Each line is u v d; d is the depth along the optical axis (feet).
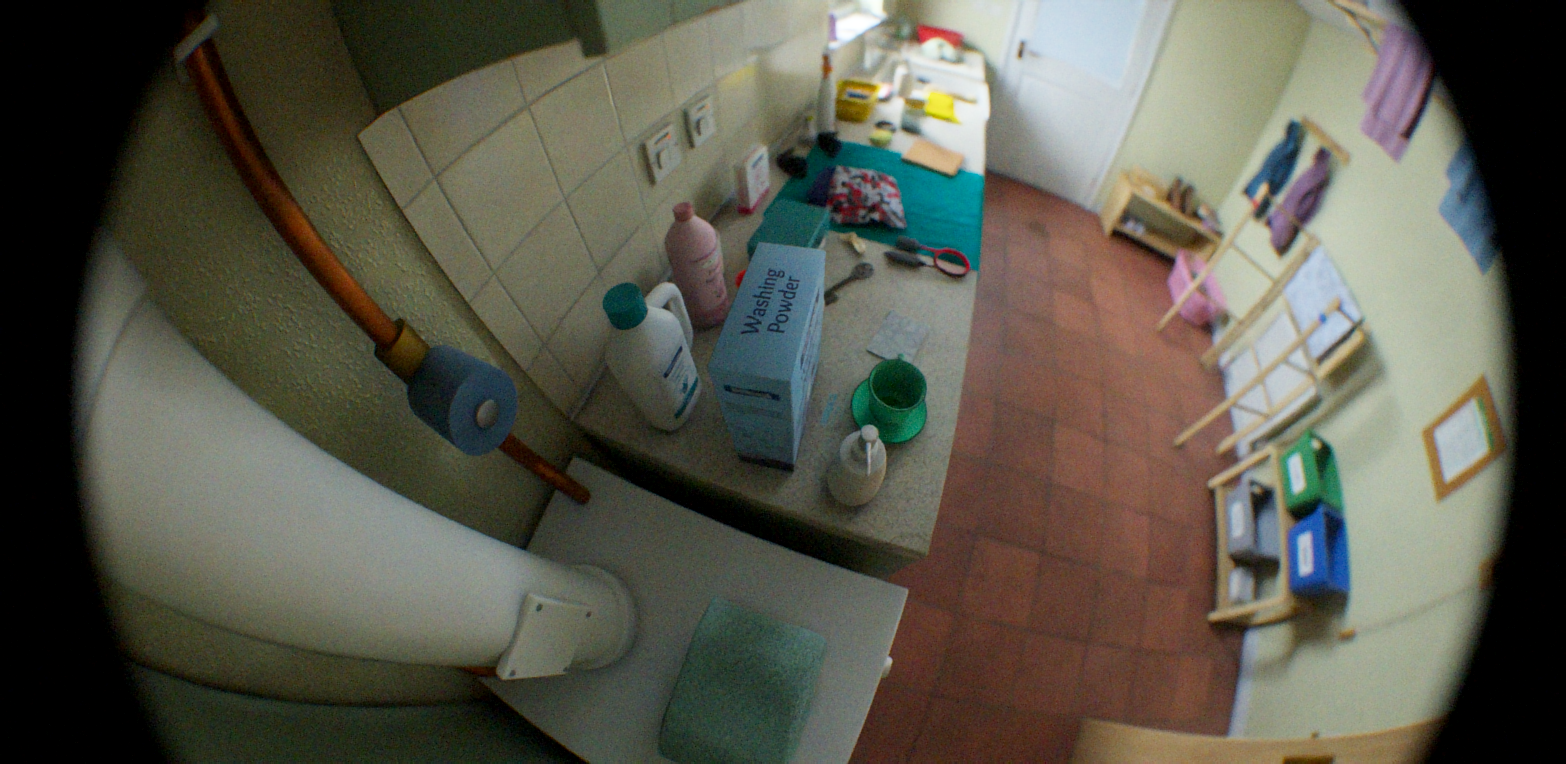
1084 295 6.621
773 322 1.398
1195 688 3.140
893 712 3.671
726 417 1.606
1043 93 6.462
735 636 1.459
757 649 1.427
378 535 0.521
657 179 2.112
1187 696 3.117
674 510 2.027
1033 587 4.255
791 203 2.641
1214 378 5.698
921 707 3.678
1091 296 6.617
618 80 1.521
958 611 4.195
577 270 1.837
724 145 2.711
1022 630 4.012
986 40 6.024
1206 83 3.954
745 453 1.904
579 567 1.756
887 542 1.811
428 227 0.981
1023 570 4.370
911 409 1.829
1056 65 5.764
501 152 1.146
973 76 5.204
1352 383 2.171
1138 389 5.589
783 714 1.306
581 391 2.168
